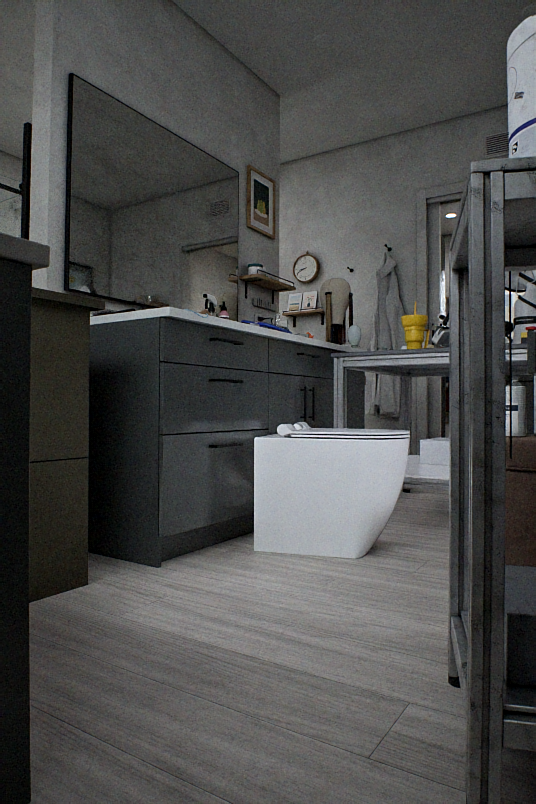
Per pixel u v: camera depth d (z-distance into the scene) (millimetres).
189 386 1949
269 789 765
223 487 2110
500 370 700
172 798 745
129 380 1924
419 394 4035
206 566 1864
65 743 866
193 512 1964
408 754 844
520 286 2617
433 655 1191
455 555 1053
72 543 1613
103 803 732
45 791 753
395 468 2000
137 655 1186
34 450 1513
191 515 1954
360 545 1967
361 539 1967
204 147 3011
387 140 4207
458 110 3835
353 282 4345
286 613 1439
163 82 2741
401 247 4137
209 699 1008
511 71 872
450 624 1053
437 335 2674
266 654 1197
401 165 4145
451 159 3943
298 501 2025
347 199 4382
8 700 707
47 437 1547
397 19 2923
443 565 1882
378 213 4239
